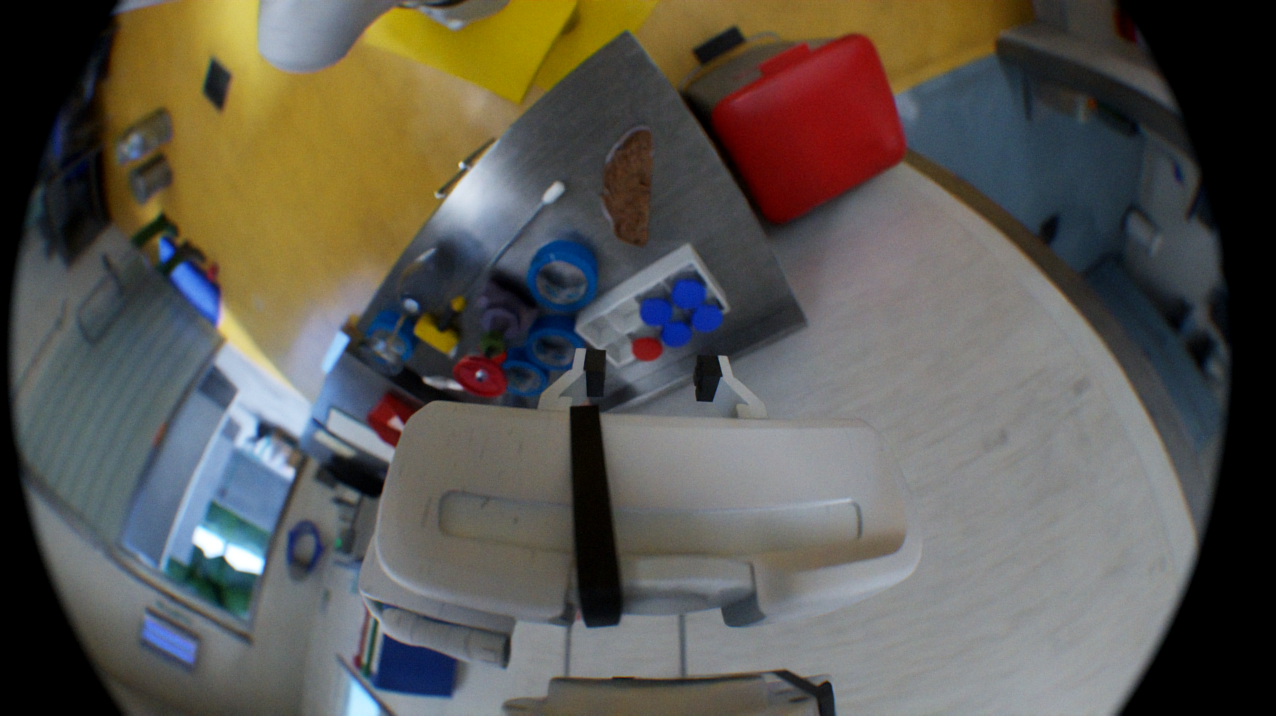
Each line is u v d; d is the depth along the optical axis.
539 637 0.613
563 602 0.081
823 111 0.540
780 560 0.087
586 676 0.499
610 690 0.057
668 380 0.723
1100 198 0.759
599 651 0.523
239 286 1.584
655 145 0.426
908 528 0.086
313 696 1.061
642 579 0.076
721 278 0.583
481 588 0.081
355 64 0.847
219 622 1.034
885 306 0.553
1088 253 1.073
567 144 0.426
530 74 0.453
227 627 1.070
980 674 0.164
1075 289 0.264
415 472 0.106
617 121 0.403
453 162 1.222
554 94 0.375
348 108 0.976
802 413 0.567
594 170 0.454
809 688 0.060
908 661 0.244
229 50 0.562
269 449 3.805
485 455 0.114
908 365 0.471
